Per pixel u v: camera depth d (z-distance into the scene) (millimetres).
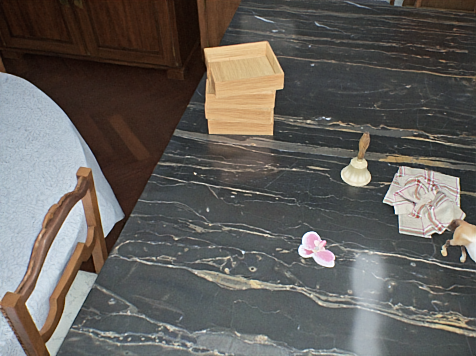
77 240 1193
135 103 2768
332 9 2003
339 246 1116
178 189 1243
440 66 1691
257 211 1191
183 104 2771
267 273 1059
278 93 1565
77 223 1188
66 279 1073
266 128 1392
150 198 1218
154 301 1006
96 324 968
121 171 2359
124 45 2829
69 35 2861
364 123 1455
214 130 1401
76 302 1351
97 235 1256
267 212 1189
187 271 1060
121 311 989
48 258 1104
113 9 2669
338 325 973
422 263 1086
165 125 2628
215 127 1392
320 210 1196
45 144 1394
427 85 1605
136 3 2615
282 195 1232
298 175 1287
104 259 1349
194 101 1526
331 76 1641
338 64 1696
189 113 1480
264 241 1123
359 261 1087
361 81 1620
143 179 2321
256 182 1265
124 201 2215
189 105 1510
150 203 1206
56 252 1117
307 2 2048
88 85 2889
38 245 905
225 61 1415
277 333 958
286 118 1469
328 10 1997
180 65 2878
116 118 2664
